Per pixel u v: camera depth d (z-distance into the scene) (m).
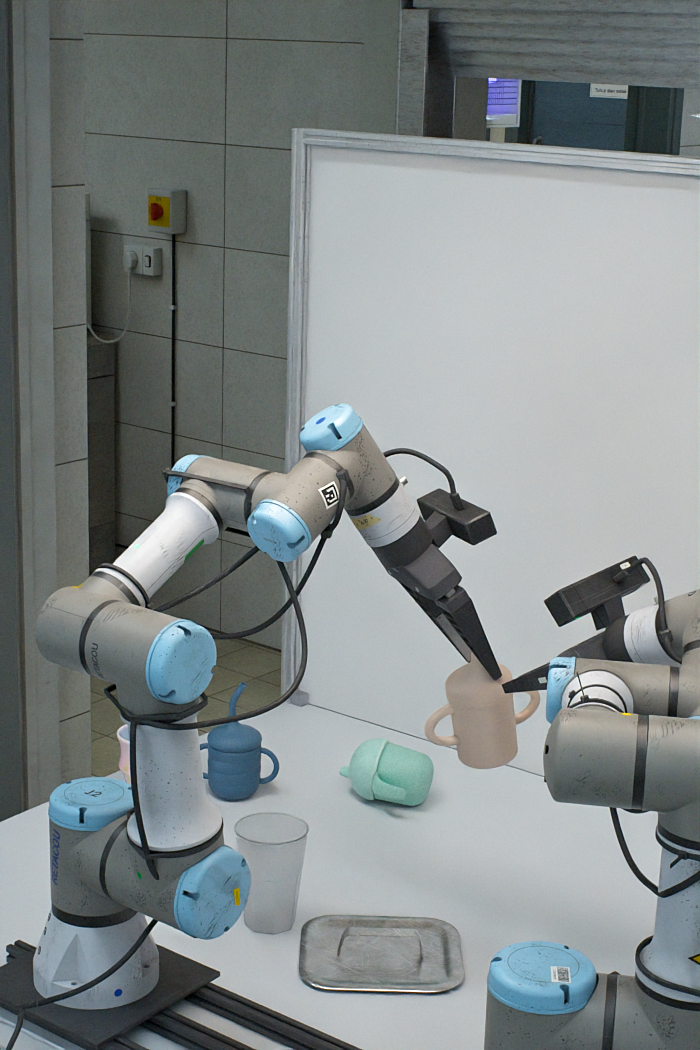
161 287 5.454
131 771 1.615
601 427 2.255
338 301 2.470
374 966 1.908
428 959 1.926
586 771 1.373
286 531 1.681
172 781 1.636
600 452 2.264
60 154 3.716
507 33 2.635
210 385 5.402
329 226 2.454
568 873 2.140
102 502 5.682
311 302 2.500
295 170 2.447
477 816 2.289
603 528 2.283
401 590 2.504
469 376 2.362
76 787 1.782
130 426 5.659
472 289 2.332
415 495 2.456
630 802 1.381
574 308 2.245
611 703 1.463
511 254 2.285
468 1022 1.811
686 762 1.362
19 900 2.034
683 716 1.576
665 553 2.235
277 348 5.203
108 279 5.594
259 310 5.219
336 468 1.727
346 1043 1.730
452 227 2.332
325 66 4.892
